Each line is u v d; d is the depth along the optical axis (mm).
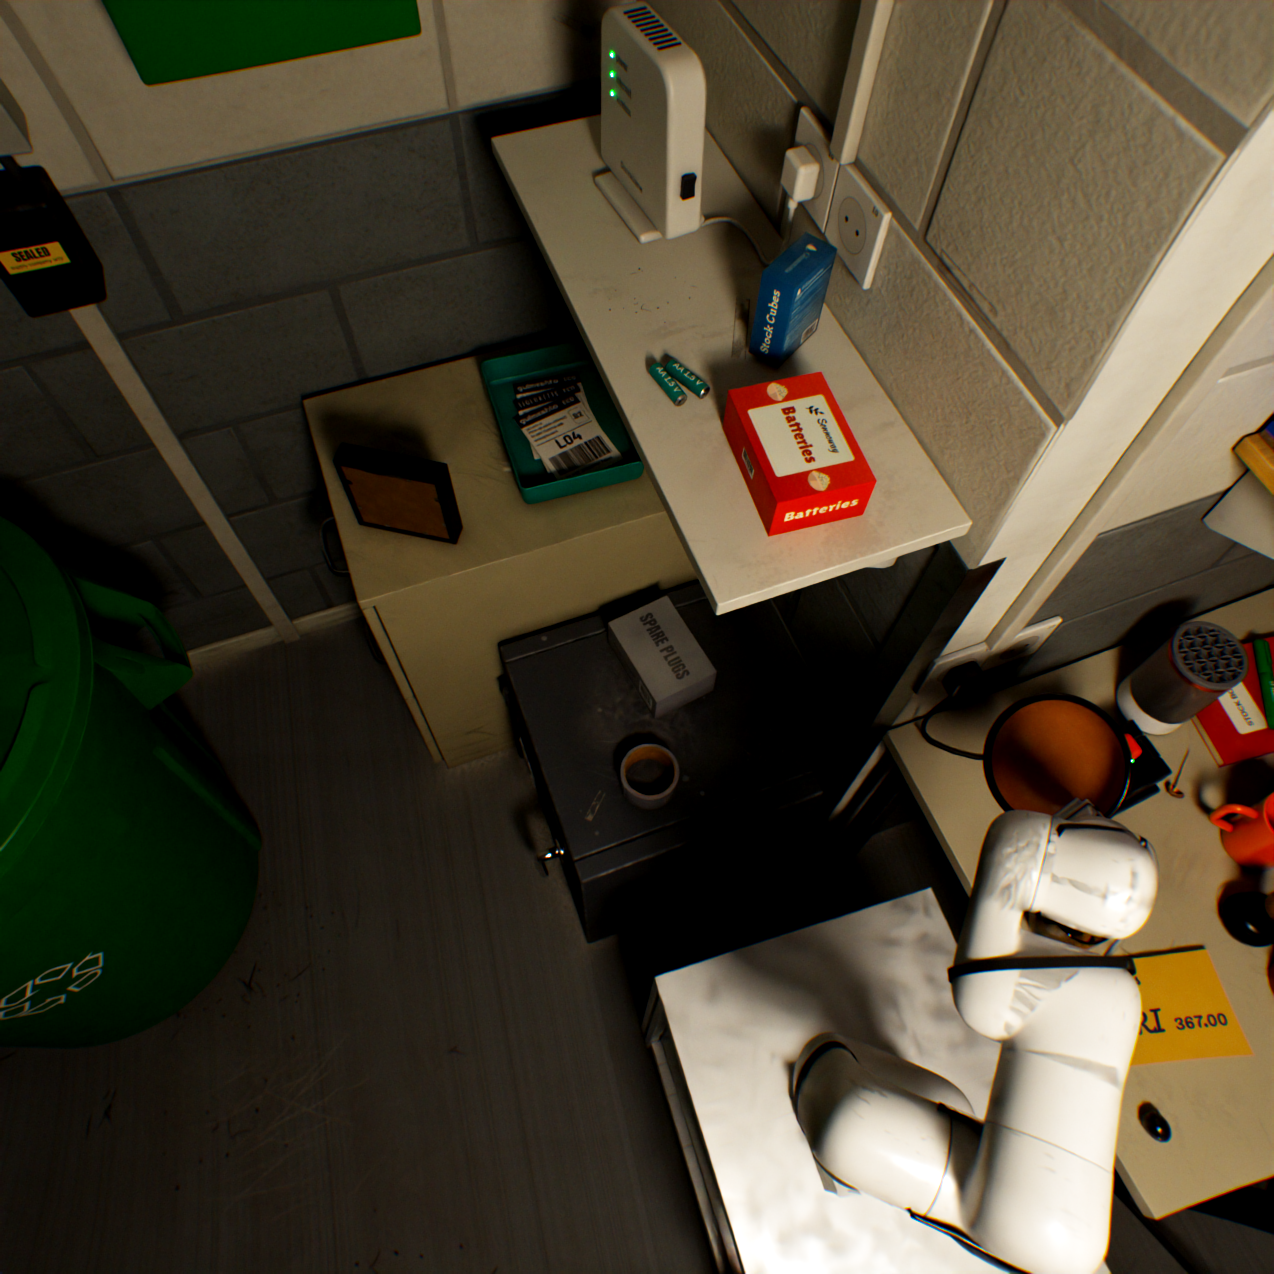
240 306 1371
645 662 1459
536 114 1284
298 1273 1530
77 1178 1596
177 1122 1633
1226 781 1196
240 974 1758
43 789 1052
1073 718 965
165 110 1106
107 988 1441
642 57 867
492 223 1406
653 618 1498
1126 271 586
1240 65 485
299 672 2072
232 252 1293
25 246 1107
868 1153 667
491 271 1480
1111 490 797
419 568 1363
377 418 1502
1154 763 1145
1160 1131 980
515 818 1914
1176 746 1219
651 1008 1348
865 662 1151
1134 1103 1011
